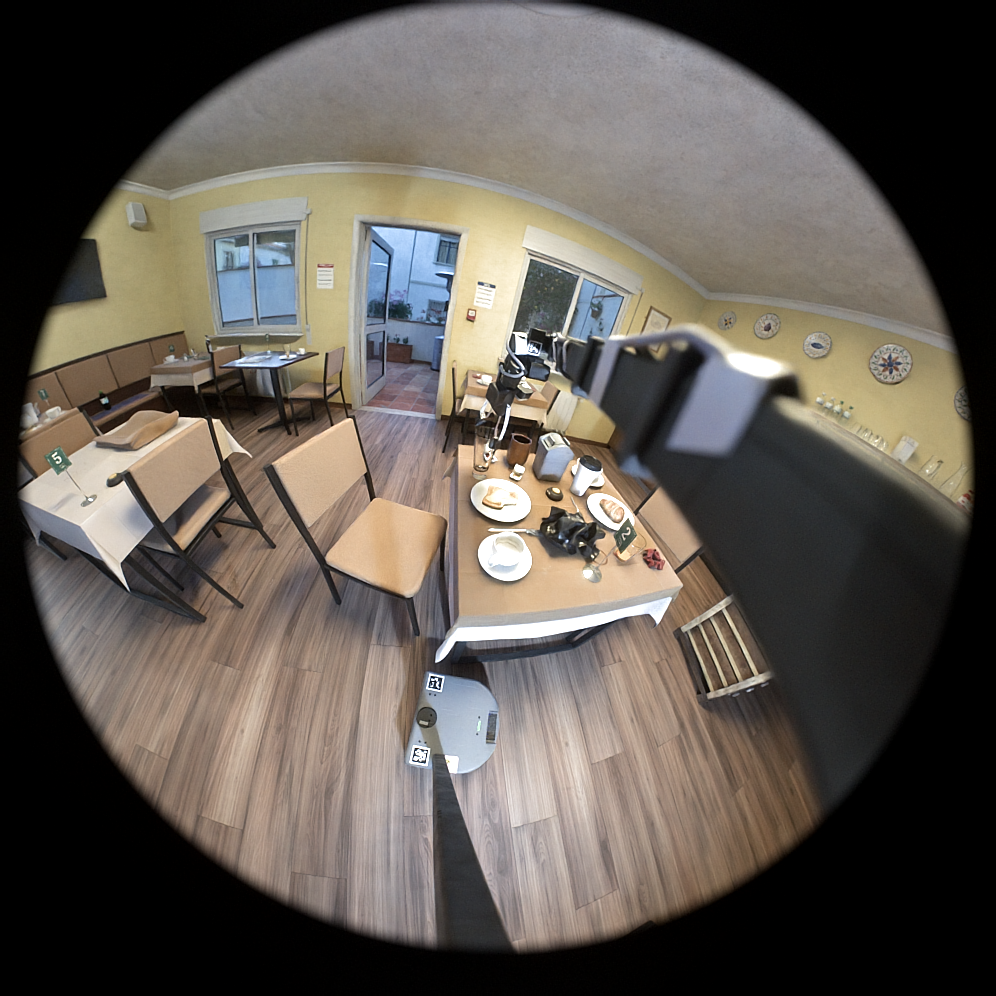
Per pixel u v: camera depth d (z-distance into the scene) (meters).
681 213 1.048
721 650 0.848
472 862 0.072
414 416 2.843
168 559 0.695
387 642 0.894
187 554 0.519
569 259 1.926
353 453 0.818
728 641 0.832
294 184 1.051
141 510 0.371
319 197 1.210
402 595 0.707
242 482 1.313
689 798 0.422
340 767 0.447
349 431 0.777
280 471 0.514
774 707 0.698
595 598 0.526
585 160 0.895
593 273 2.022
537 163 1.046
